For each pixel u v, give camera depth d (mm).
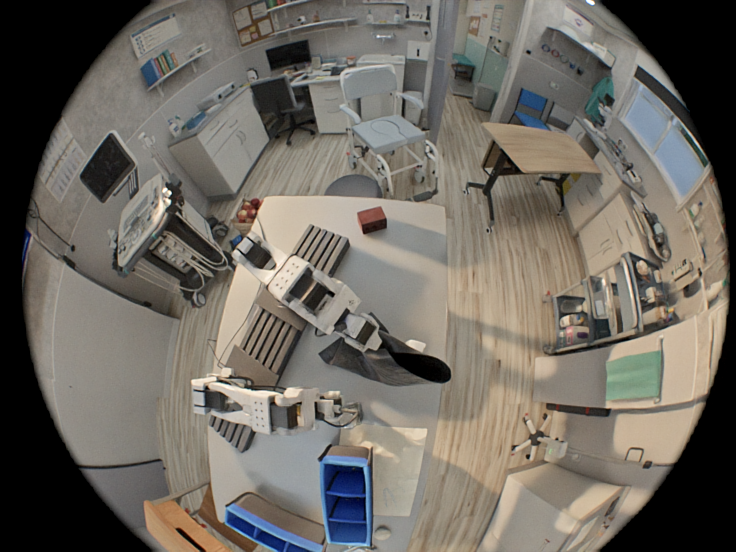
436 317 553
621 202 904
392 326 548
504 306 1403
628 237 870
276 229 670
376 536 285
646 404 245
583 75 894
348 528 283
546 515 339
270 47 1364
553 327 1317
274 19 998
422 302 569
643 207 741
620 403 409
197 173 1463
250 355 492
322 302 253
